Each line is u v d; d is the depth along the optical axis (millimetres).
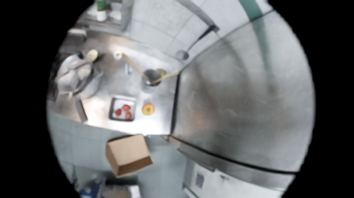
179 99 583
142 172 1041
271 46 118
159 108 544
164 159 1327
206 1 157
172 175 1353
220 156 243
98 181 517
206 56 409
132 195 667
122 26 221
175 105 618
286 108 95
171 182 1305
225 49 294
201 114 364
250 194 401
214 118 297
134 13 208
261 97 160
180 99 570
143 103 483
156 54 513
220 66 313
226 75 281
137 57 477
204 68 408
